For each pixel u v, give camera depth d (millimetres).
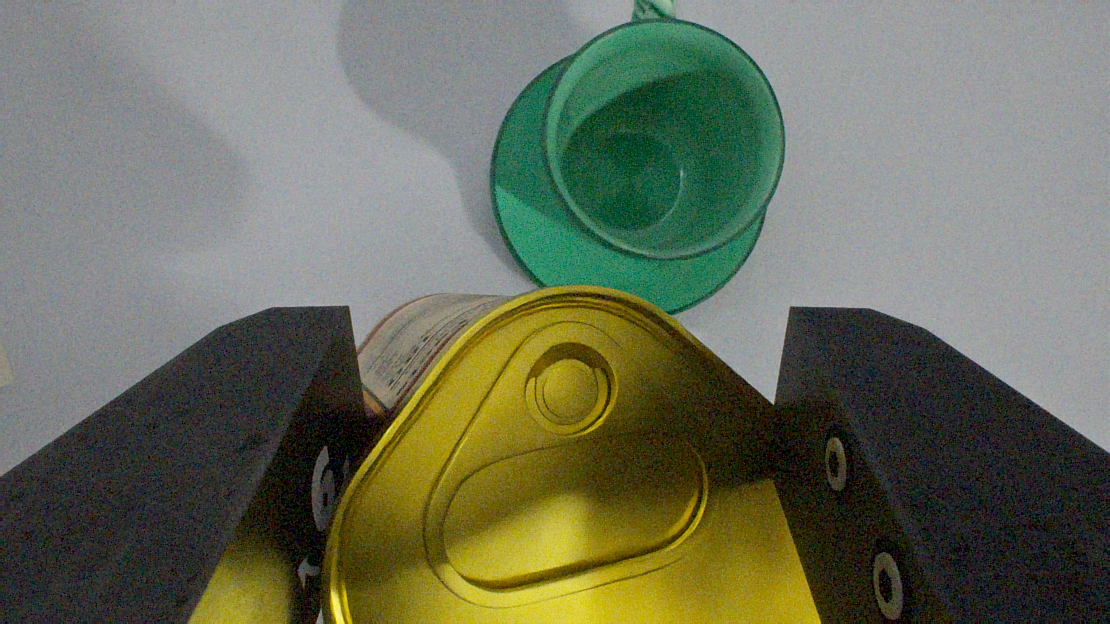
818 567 86
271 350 90
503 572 93
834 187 354
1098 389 356
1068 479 70
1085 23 366
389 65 344
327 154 340
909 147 357
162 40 338
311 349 90
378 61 344
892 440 75
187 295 332
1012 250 357
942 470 71
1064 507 67
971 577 60
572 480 96
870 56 359
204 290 333
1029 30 364
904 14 361
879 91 358
